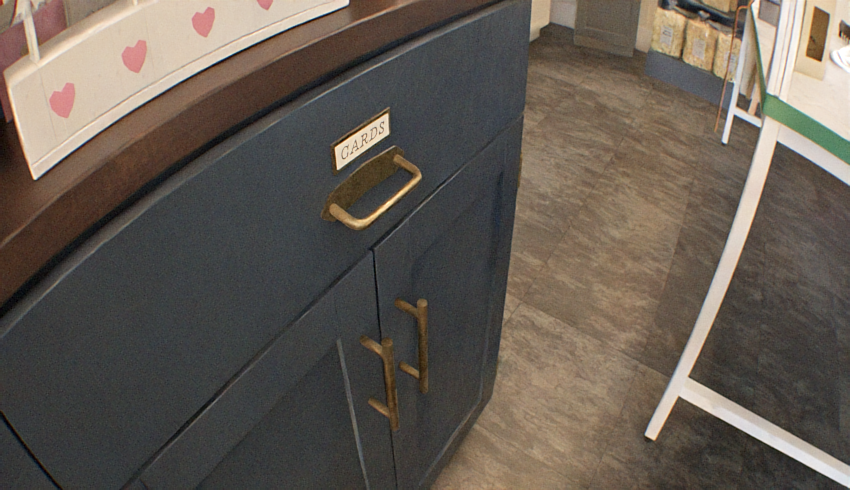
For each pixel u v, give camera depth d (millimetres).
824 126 513
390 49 431
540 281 1500
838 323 1289
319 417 516
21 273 189
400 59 425
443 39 471
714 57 2604
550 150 2087
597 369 1251
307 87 368
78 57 216
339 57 370
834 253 1587
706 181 1955
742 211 691
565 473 1037
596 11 2991
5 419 186
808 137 542
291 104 348
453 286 714
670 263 1554
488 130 628
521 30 617
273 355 407
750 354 1242
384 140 447
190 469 348
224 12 305
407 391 677
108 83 244
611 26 3014
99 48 228
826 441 962
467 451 1092
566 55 3046
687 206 1805
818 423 1014
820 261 1549
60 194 204
